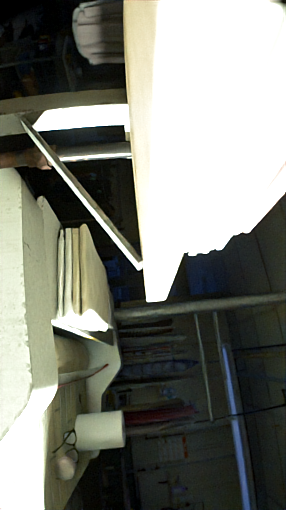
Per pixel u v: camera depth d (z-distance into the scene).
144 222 0.134
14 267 0.337
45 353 0.353
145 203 0.110
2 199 0.373
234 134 0.072
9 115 0.260
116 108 0.275
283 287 2.482
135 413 1.803
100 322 0.647
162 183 0.072
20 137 3.032
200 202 0.084
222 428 3.565
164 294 0.203
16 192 0.378
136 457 3.447
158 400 3.744
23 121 0.261
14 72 2.800
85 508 2.944
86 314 0.505
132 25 0.095
